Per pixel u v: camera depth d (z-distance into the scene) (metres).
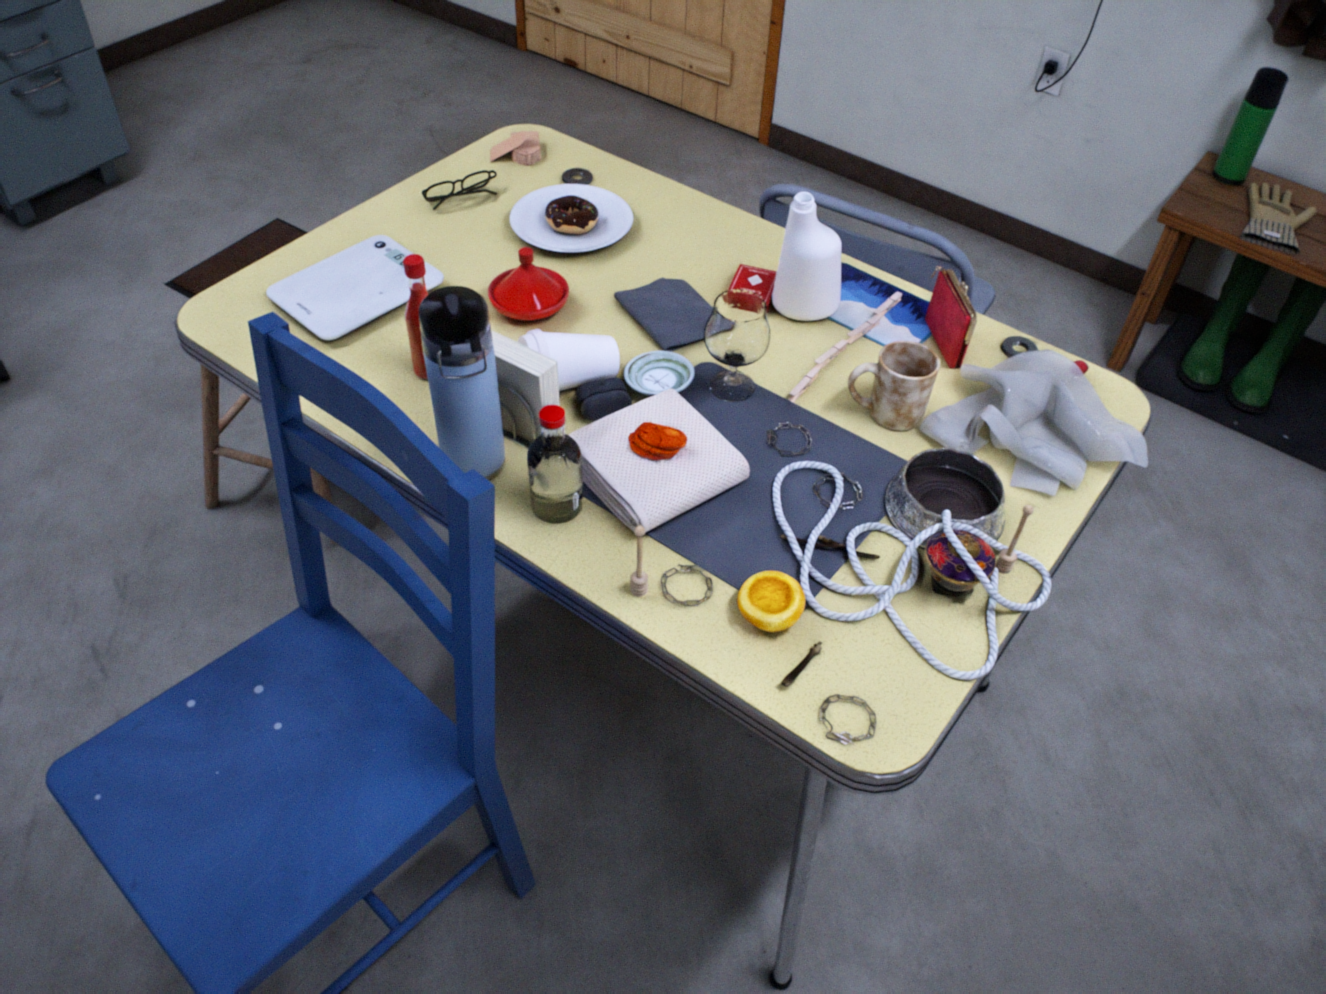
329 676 1.499
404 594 1.332
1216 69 2.507
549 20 3.722
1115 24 2.591
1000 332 1.605
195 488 2.350
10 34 2.688
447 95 3.627
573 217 1.707
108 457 2.406
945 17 2.849
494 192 1.803
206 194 3.163
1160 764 1.960
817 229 1.500
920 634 1.217
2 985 1.618
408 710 1.467
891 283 1.680
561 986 1.658
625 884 1.775
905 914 1.755
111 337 2.696
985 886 1.791
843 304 1.634
